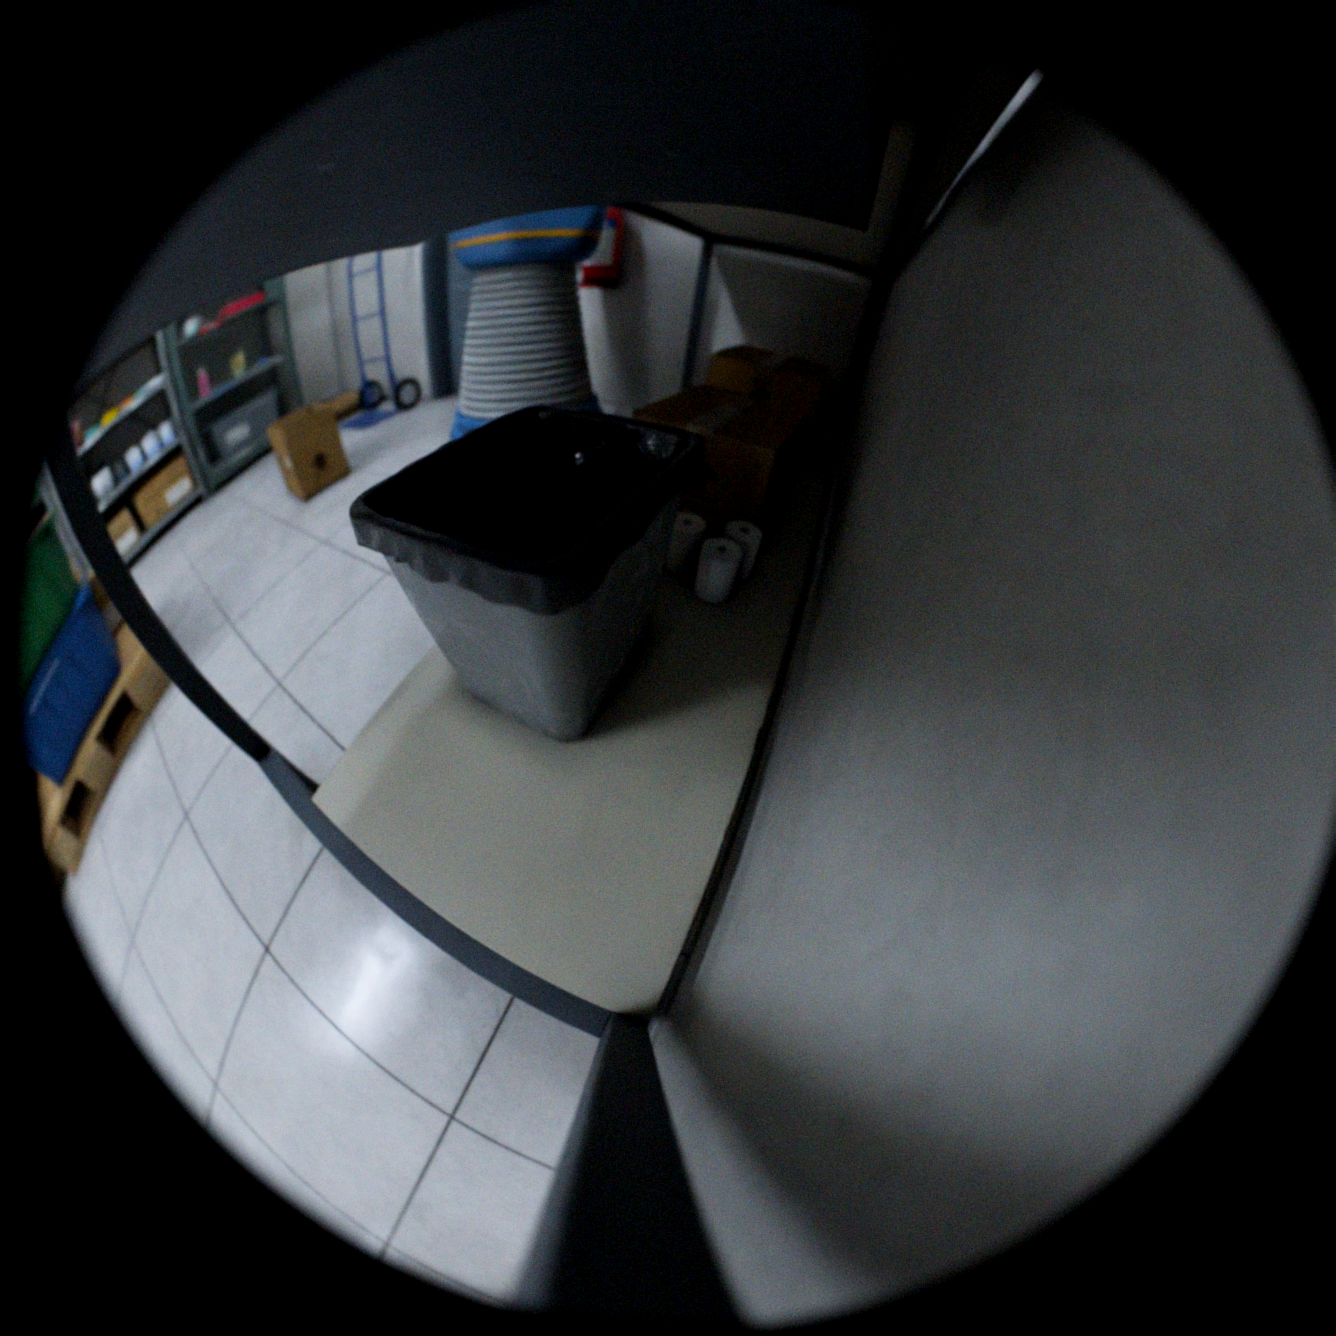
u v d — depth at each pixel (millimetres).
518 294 764
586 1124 68
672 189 189
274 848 412
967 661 125
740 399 761
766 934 214
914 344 365
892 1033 69
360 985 334
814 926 157
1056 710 71
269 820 437
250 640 656
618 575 324
